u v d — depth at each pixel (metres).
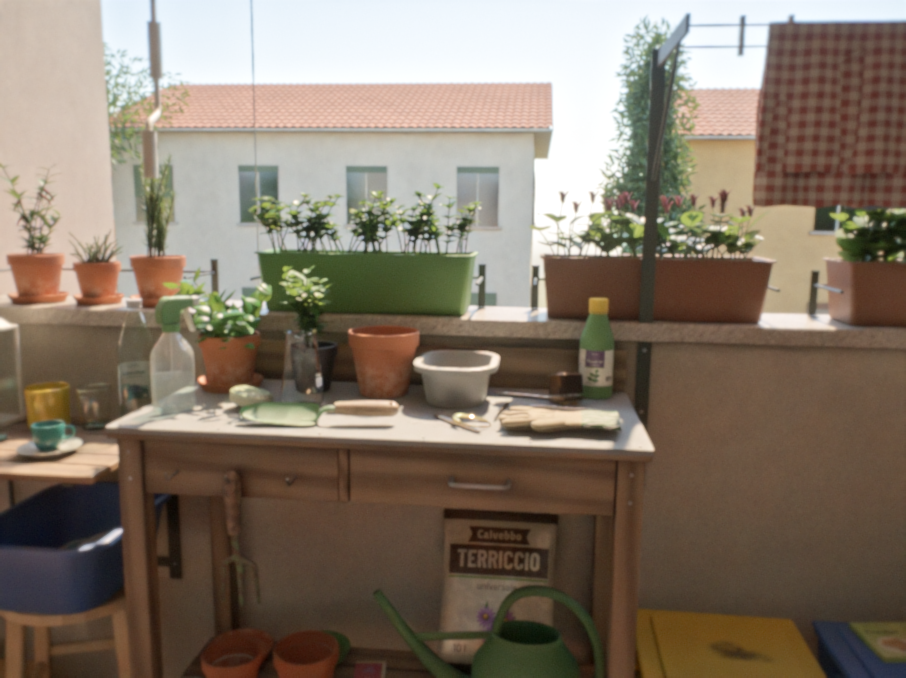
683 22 1.345
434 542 1.866
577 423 1.373
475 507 1.378
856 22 1.325
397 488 1.388
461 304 1.795
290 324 1.805
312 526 1.893
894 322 1.702
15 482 1.959
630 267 1.733
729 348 1.723
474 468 1.367
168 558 1.941
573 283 1.755
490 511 1.836
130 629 1.479
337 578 1.907
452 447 1.341
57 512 1.809
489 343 1.778
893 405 1.704
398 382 1.636
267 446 1.404
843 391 1.711
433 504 1.385
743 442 1.751
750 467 1.758
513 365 1.747
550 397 1.639
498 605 1.716
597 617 1.784
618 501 1.341
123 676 1.619
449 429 1.413
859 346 1.679
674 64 1.436
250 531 1.912
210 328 1.599
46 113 3.287
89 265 1.899
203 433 1.385
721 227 1.727
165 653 1.989
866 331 1.672
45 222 1.969
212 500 1.840
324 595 1.917
